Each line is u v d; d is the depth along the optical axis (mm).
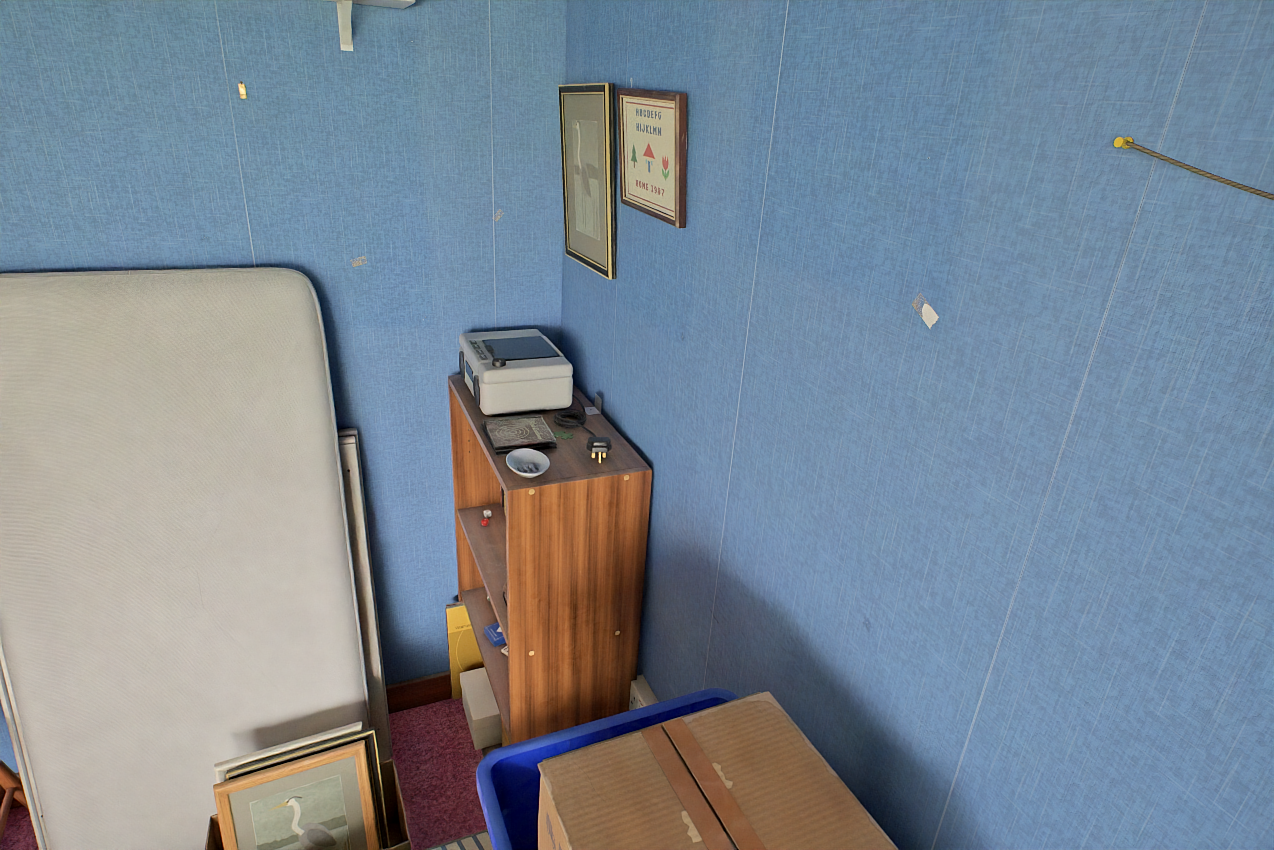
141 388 1508
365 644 1915
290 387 1619
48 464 1469
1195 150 529
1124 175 577
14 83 1346
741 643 1238
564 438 1556
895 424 842
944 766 830
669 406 1396
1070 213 621
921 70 751
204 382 1551
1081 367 627
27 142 1386
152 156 1470
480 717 1988
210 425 1571
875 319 853
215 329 1539
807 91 920
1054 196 633
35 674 1533
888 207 814
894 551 867
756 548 1158
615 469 1446
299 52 1500
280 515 1666
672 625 1499
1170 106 541
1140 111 561
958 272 736
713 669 1347
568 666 1572
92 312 1449
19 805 1874
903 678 877
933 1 727
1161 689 595
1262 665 526
